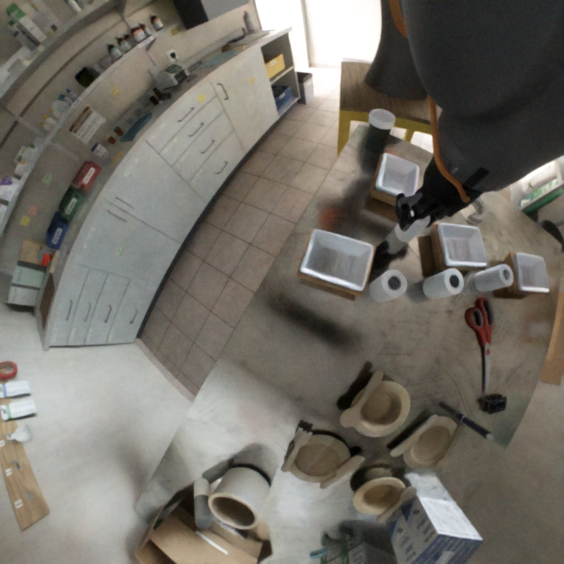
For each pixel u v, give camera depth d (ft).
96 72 1.469
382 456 0.835
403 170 1.078
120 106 2.402
